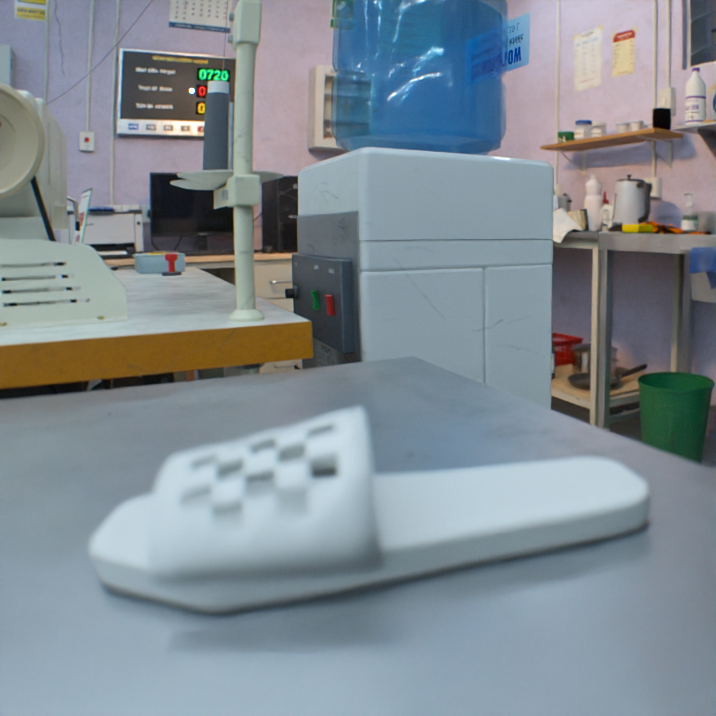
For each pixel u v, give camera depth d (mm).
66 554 218
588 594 227
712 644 194
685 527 283
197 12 2758
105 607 188
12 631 168
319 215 865
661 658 188
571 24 3091
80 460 320
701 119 2346
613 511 270
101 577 198
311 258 854
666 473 351
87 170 2534
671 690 172
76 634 171
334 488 218
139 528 217
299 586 210
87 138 2483
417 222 782
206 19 2792
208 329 576
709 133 2363
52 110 2396
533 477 299
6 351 455
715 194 2473
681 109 2576
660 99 2619
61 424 378
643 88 2737
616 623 208
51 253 568
